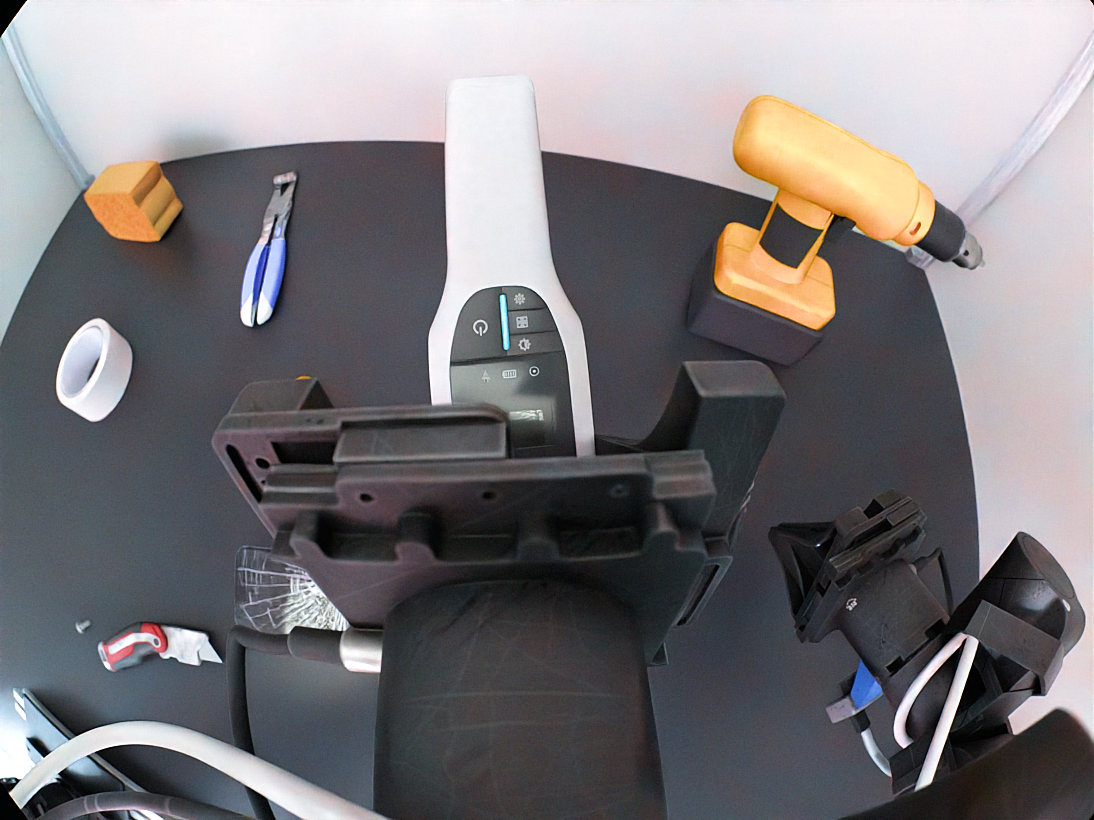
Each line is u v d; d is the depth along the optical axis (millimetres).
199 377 354
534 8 322
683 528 80
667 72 375
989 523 363
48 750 137
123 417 327
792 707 304
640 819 53
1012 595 124
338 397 363
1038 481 297
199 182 445
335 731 266
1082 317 238
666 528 72
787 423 398
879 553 206
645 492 73
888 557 208
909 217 230
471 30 346
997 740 103
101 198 322
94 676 225
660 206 479
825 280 357
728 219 486
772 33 304
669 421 103
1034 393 316
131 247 400
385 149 478
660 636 105
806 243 305
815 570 270
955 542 371
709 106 405
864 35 268
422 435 77
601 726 63
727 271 346
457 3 316
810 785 274
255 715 258
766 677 314
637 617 93
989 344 394
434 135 479
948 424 425
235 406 81
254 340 373
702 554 78
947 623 163
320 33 330
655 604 91
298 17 304
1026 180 292
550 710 63
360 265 412
